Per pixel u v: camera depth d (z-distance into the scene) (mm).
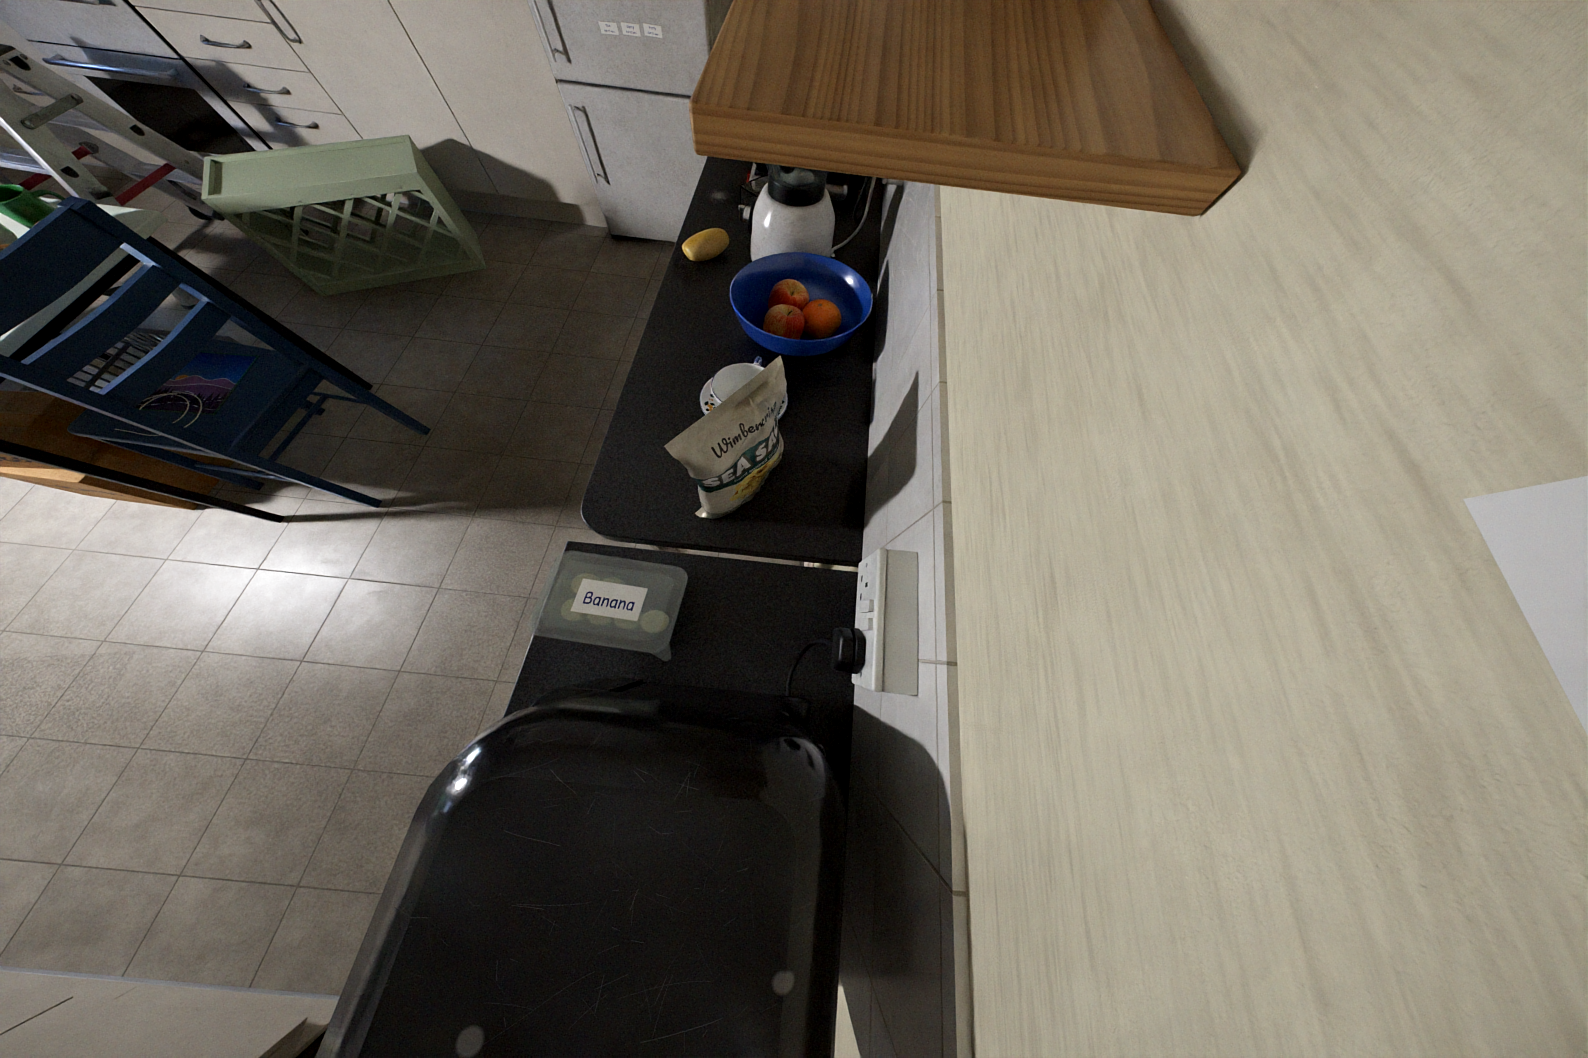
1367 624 105
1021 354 287
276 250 1738
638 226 2123
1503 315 91
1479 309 95
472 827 248
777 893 244
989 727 259
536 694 546
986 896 237
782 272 812
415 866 243
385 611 1416
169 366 990
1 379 943
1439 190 103
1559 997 74
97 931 1067
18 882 1095
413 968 222
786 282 769
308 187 1595
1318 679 112
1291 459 125
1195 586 148
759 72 159
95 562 1423
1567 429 82
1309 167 132
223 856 1140
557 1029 216
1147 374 182
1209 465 149
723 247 877
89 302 1043
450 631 1403
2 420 1173
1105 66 179
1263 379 136
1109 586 185
